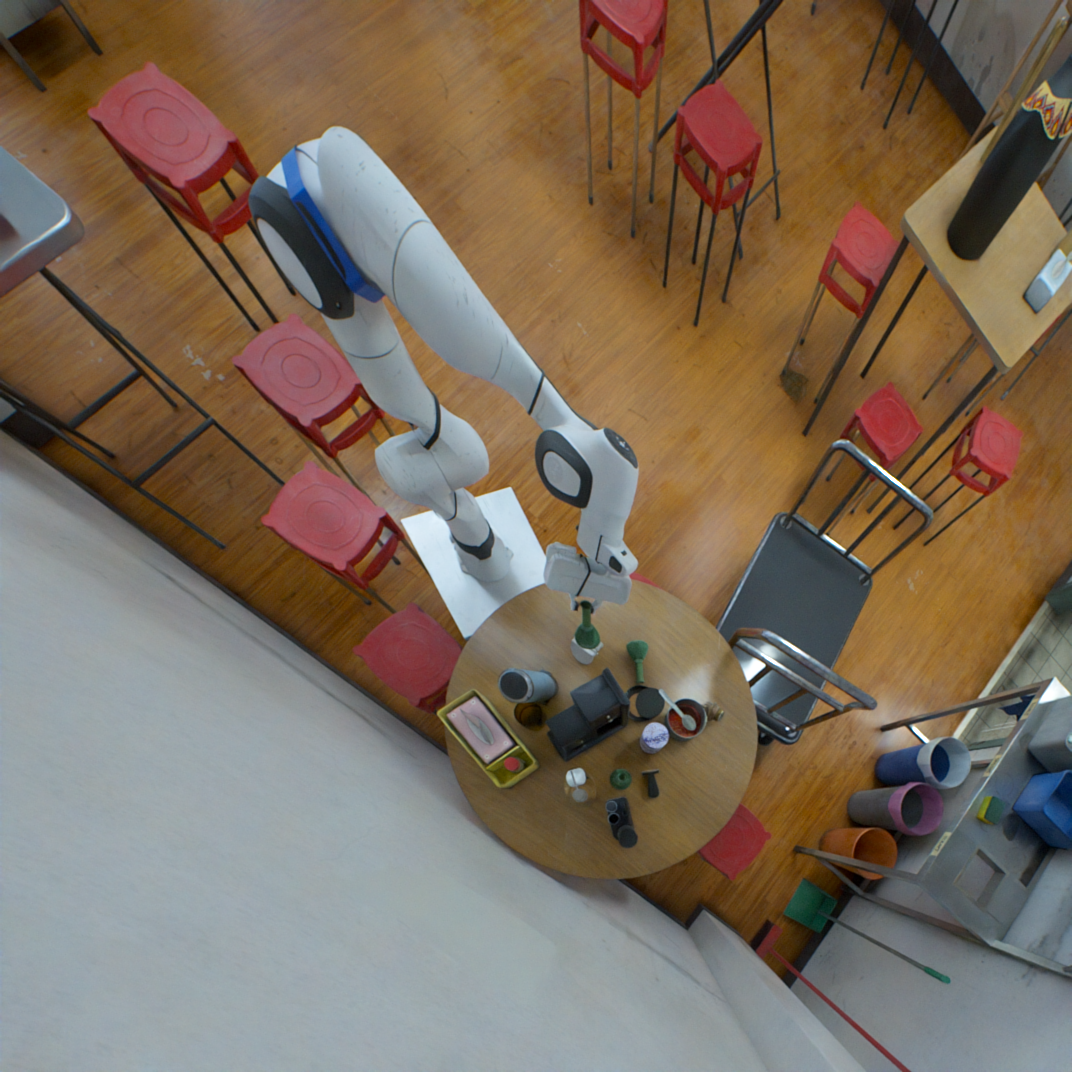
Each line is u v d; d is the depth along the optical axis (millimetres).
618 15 1301
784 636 1653
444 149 1602
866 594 1741
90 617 584
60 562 682
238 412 1459
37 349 1332
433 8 1587
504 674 741
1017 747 1246
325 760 709
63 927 234
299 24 1487
